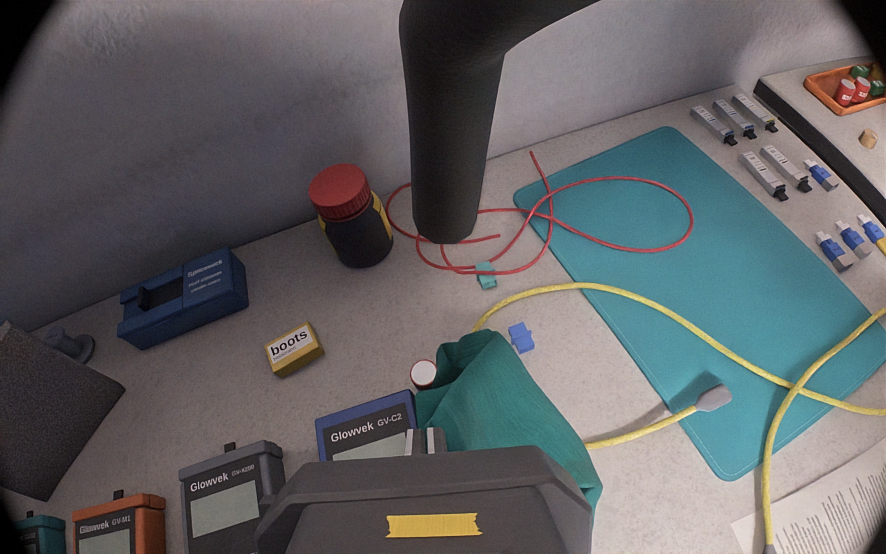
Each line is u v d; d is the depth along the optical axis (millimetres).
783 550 249
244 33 298
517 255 401
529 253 401
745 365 311
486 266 388
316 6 300
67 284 418
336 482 145
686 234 379
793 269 349
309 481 146
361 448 297
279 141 380
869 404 285
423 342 368
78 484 341
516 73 400
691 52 437
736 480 278
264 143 376
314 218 466
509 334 360
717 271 359
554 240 400
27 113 274
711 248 372
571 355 344
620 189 420
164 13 266
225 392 370
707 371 317
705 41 429
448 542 116
